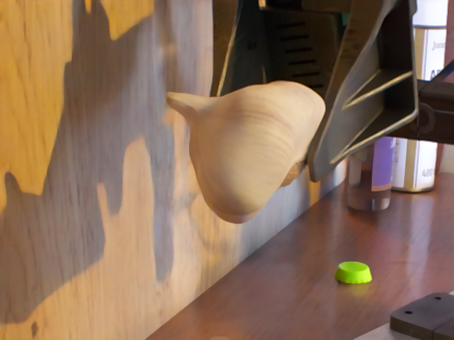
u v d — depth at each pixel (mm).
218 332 671
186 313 701
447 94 530
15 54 459
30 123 482
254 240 843
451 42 1110
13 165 473
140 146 607
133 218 612
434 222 964
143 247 632
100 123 553
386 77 461
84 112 533
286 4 506
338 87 432
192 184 695
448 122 535
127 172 595
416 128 545
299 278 786
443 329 644
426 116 538
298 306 726
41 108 490
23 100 473
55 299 531
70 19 503
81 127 533
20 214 485
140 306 639
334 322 699
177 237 683
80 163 537
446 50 1114
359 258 843
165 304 678
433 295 706
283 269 805
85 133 538
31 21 468
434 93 534
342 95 433
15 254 486
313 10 477
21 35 462
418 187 1071
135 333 637
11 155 470
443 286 784
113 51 555
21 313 498
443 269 825
